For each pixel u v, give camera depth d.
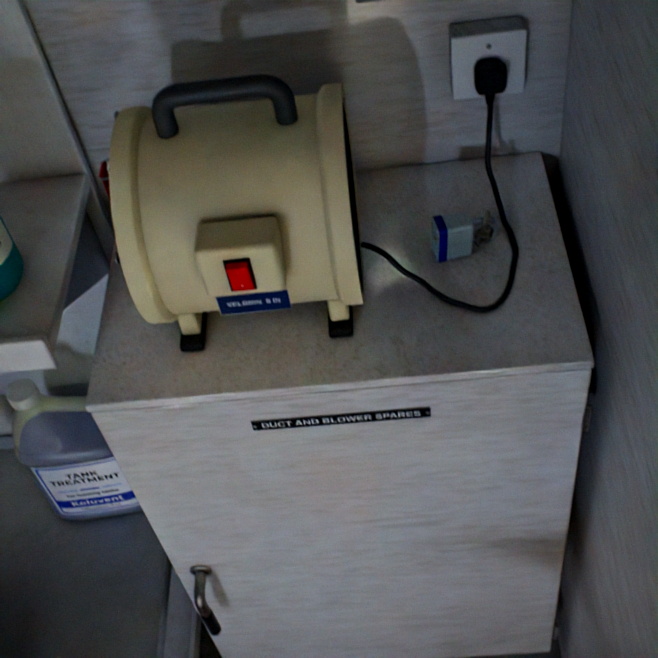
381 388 1.033
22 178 1.222
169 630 1.710
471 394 1.043
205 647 1.750
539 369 1.011
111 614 1.447
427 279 1.107
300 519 1.246
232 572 1.359
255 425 1.078
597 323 1.081
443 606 1.460
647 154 0.807
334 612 1.469
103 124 1.184
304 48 1.107
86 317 1.430
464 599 1.442
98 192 1.258
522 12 1.077
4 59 1.088
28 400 1.368
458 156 1.233
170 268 0.944
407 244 1.148
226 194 0.916
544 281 1.083
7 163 1.203
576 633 1.454
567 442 1.119
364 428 1.089
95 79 1.134
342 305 1.045
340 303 1.042
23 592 1.489
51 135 1.171
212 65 1.122
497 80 1.070
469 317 1.062
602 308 1.046
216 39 1.096
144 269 0.937
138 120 0.961
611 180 0.947
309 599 1.432
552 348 1.020
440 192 1.200
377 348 1.050
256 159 0.918
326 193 0.902
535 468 1.161
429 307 1.079
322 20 1.080
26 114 1.146
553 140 1.216
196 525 1.253
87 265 1.247
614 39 0.883
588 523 1.260
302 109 0.945
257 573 1.363
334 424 1.079
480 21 1.078
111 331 1.115
